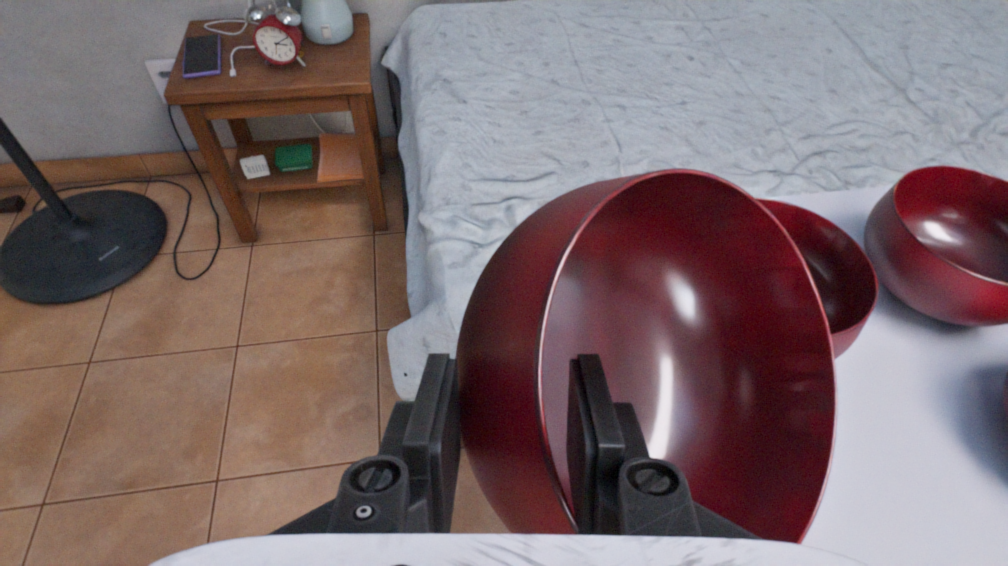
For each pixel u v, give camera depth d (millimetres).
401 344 917
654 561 70
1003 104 1228
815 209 496
